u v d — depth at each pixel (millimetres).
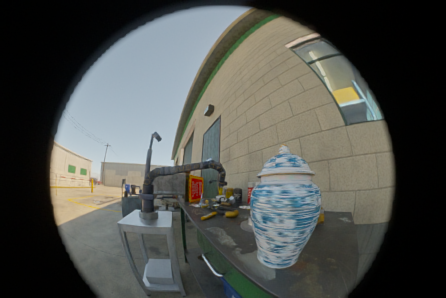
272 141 881
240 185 1271
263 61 809
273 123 857
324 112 417
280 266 136
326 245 149
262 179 195
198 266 843
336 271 52
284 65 575
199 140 3045
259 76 935
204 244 409
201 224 415
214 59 2215
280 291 79
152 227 523
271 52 634
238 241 276
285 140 760
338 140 369
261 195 164
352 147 279
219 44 1513
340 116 310
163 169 749
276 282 102
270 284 101
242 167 1258
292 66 501
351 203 284
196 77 3058
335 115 344
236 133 1393
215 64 2466
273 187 152
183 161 7611
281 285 91
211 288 548
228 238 297
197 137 3311
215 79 2436
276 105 803
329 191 444
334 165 415
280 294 72
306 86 476
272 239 142
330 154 436
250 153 1148
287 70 576
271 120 875
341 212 329
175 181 2779
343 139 333
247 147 1189
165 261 766
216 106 2111
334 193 407
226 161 1594
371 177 151
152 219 645
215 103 2186
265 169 186
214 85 2435
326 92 339
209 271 779
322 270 80
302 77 469
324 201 466
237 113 1383
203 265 869
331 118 380
